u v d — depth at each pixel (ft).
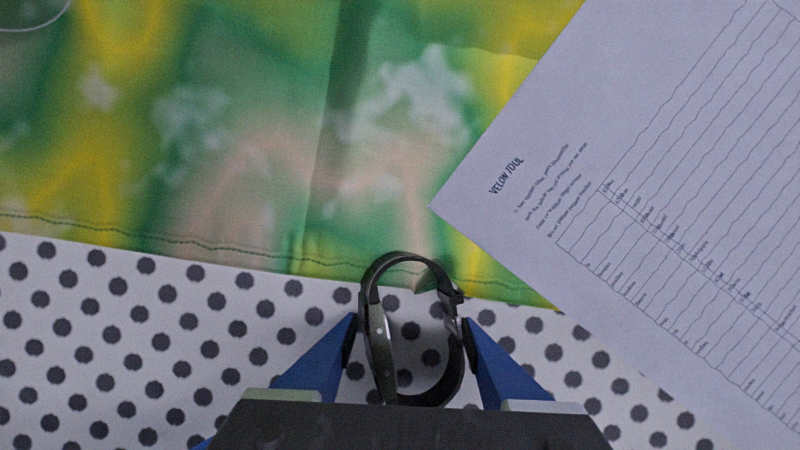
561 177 0.577
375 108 0.563
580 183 0.578
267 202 0.574
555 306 0.586
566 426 0.261
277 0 0.562
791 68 0.571
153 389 0.585
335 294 0.583
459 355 0.532
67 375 0.582
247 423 0.255
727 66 0.573
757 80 0.573
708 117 0.576
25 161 0.566
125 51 0.559
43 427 0.584
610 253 0.582
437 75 0.570
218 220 0.574
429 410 0.273
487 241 0.579
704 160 0.579
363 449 0.236
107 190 0.570
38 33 0.559
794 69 0.571
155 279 0.578
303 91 0.568
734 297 0.586
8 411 0.583
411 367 0.589
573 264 0.582
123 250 0.576
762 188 0.578
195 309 0.581
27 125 0.564
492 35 0.568
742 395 0.597
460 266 0.575
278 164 0.572
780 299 0.587
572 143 0.575
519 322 0.589
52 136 0.565
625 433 0.598
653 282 0.585
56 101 0.563
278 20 0.563
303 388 0.359
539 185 0.577
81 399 0.584
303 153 0.572
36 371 0.581
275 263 0.577
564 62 0.568
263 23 0.563
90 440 0.586
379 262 0.516
